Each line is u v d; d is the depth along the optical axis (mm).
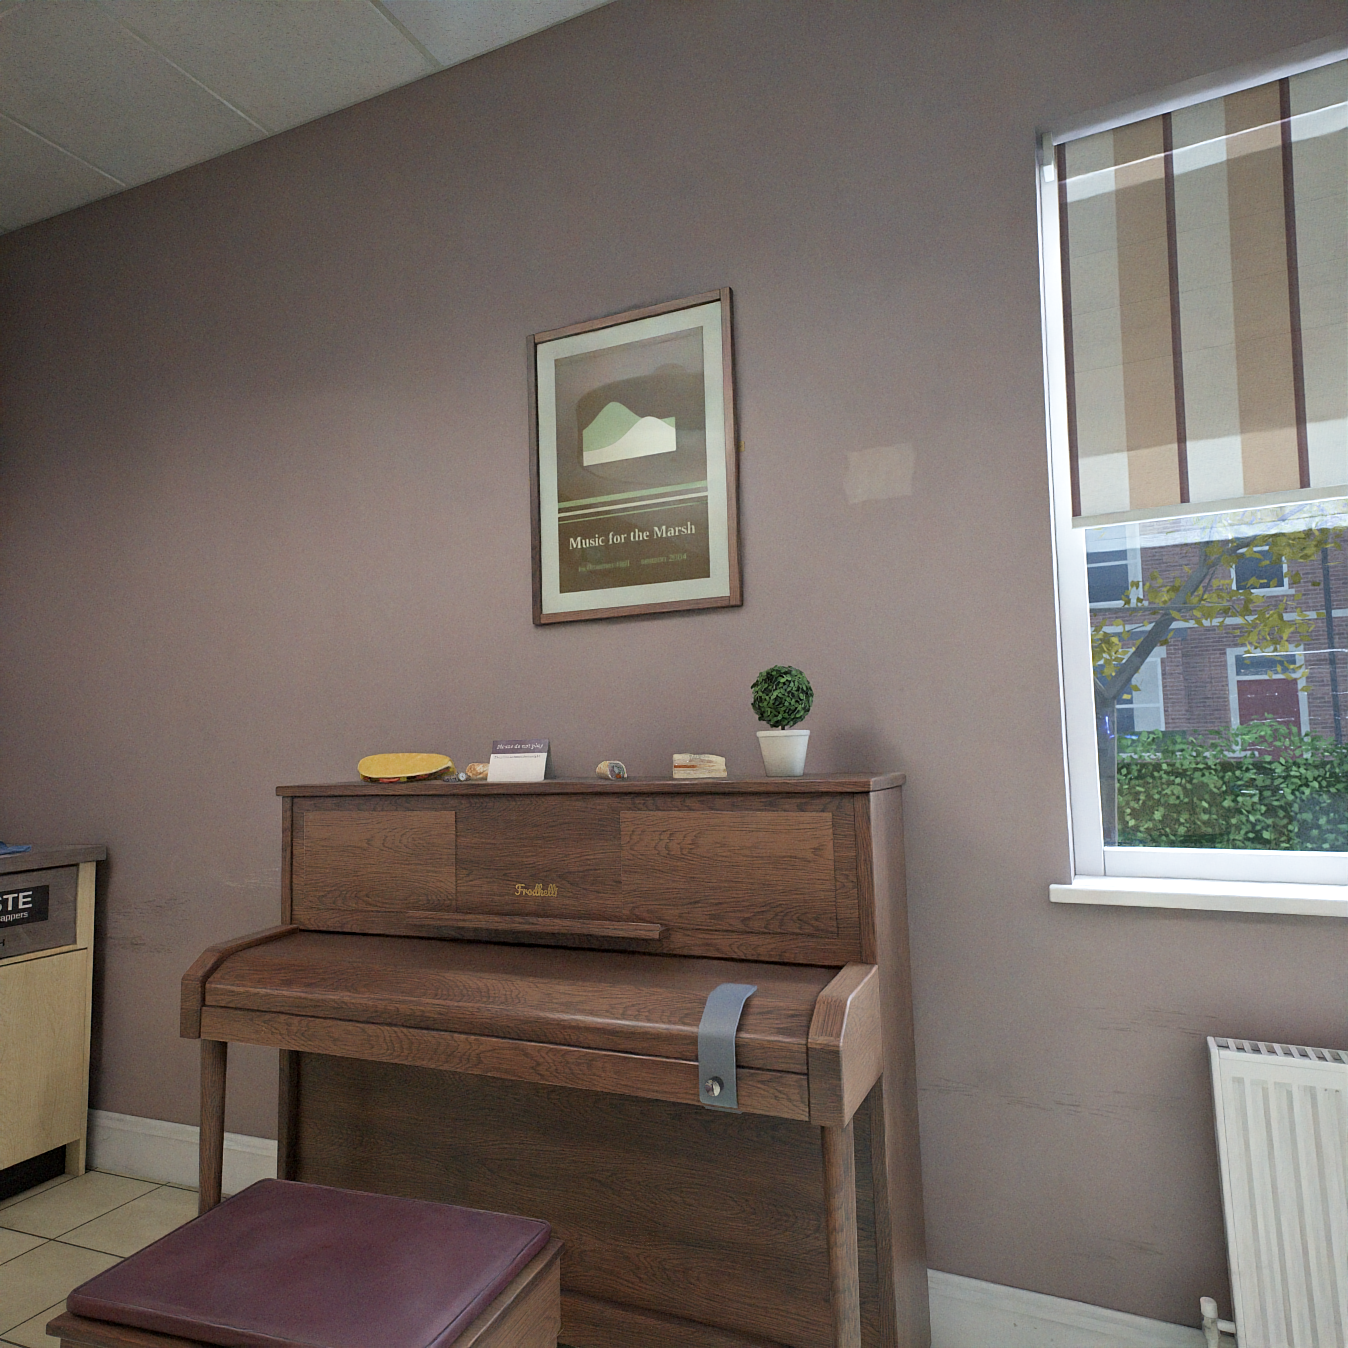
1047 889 1842
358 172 2683
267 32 2434
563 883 1922
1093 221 1905
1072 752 1965
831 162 2103
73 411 3149
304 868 2208
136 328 3041
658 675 2215
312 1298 1215
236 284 2865
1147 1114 1756
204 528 2873
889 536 2005
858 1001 1513
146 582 2967
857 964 1652
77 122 2764
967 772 1914
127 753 2962
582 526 2306
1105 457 1867
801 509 2089
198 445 2901
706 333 2193
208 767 2815
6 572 3252
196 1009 1968
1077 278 1910
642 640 2238
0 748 3217
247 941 2081
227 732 2791
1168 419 1826
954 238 1982
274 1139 2630
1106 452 1867
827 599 2054
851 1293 1432
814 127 2124
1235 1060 1625
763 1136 1742
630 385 2270
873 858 1662
